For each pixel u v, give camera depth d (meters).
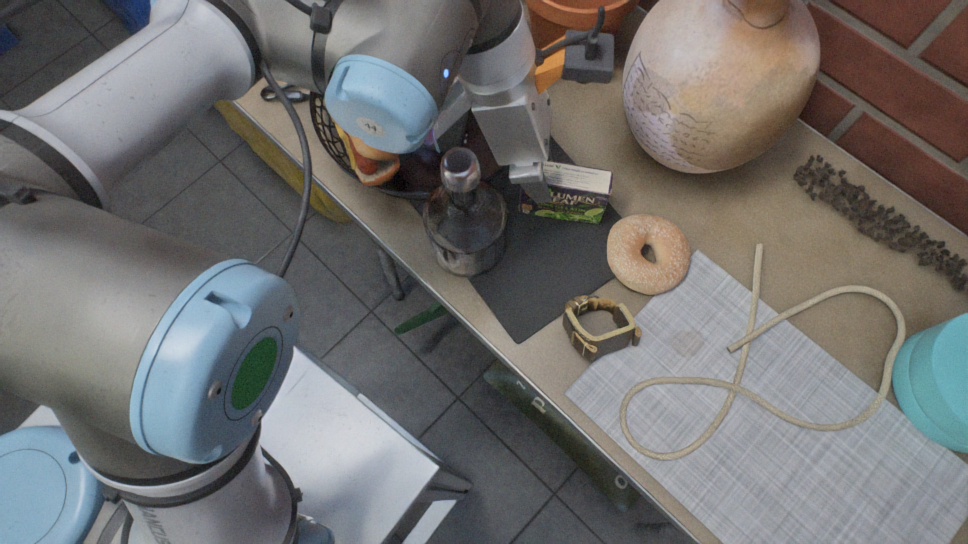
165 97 0.313
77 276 0.209
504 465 1.400
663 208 0.674
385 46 0.339
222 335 0.205
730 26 0.505
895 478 0.577
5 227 0.218
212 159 1.677
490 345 0.627
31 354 0.207
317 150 0.706
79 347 0.203
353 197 0.685
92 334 0.203
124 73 0.301
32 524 0.371
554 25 0.656
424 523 1.233
